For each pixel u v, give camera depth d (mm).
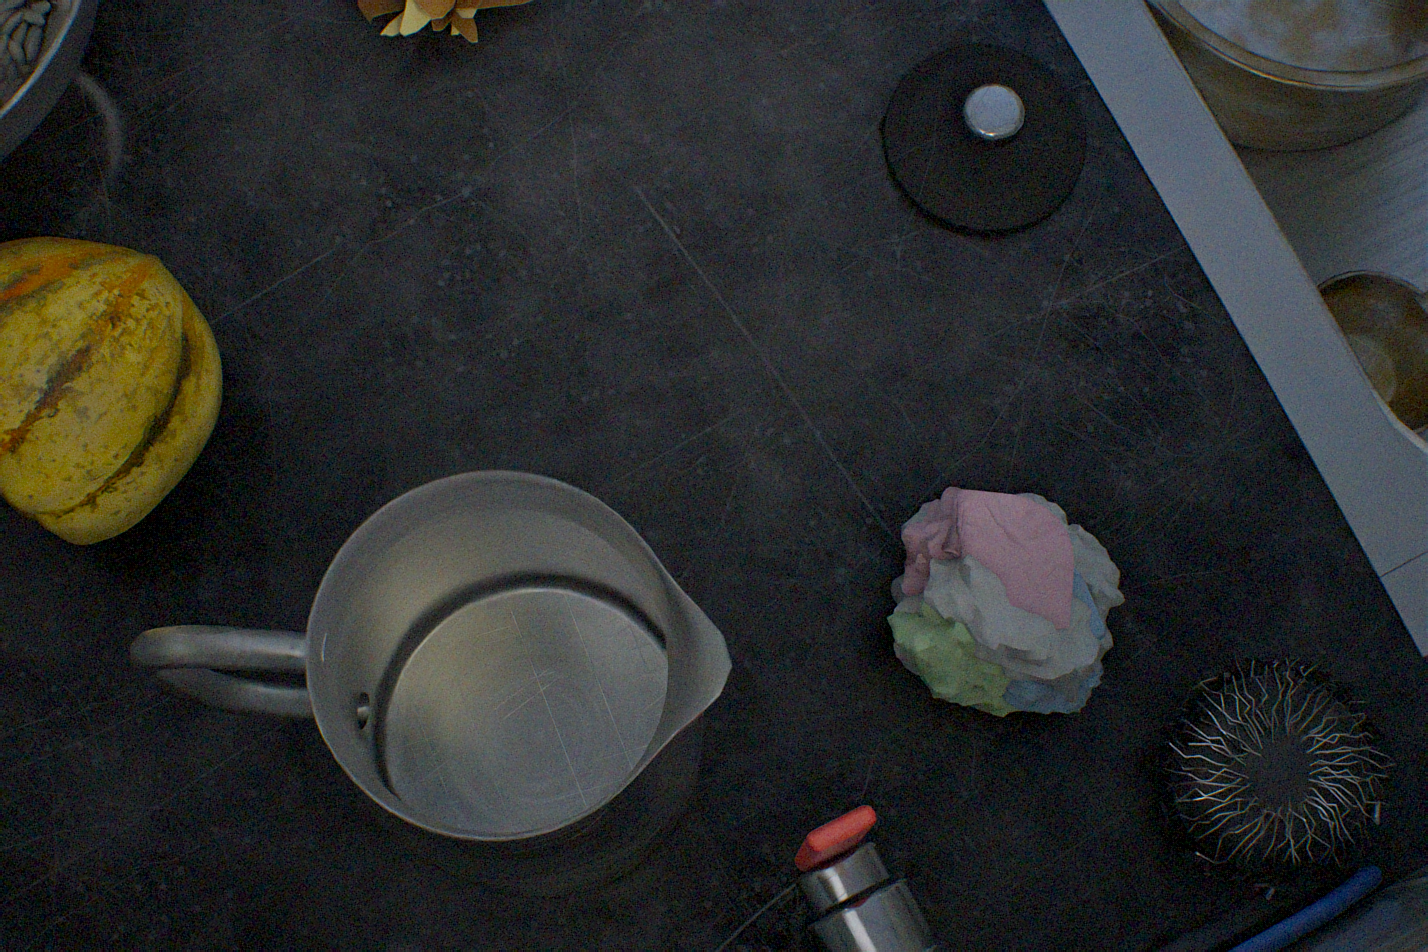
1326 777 694
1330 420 750
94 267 679
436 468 744
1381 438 749
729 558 739
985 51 770
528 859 604
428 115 769
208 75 772
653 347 753
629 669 730
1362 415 750
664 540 740
